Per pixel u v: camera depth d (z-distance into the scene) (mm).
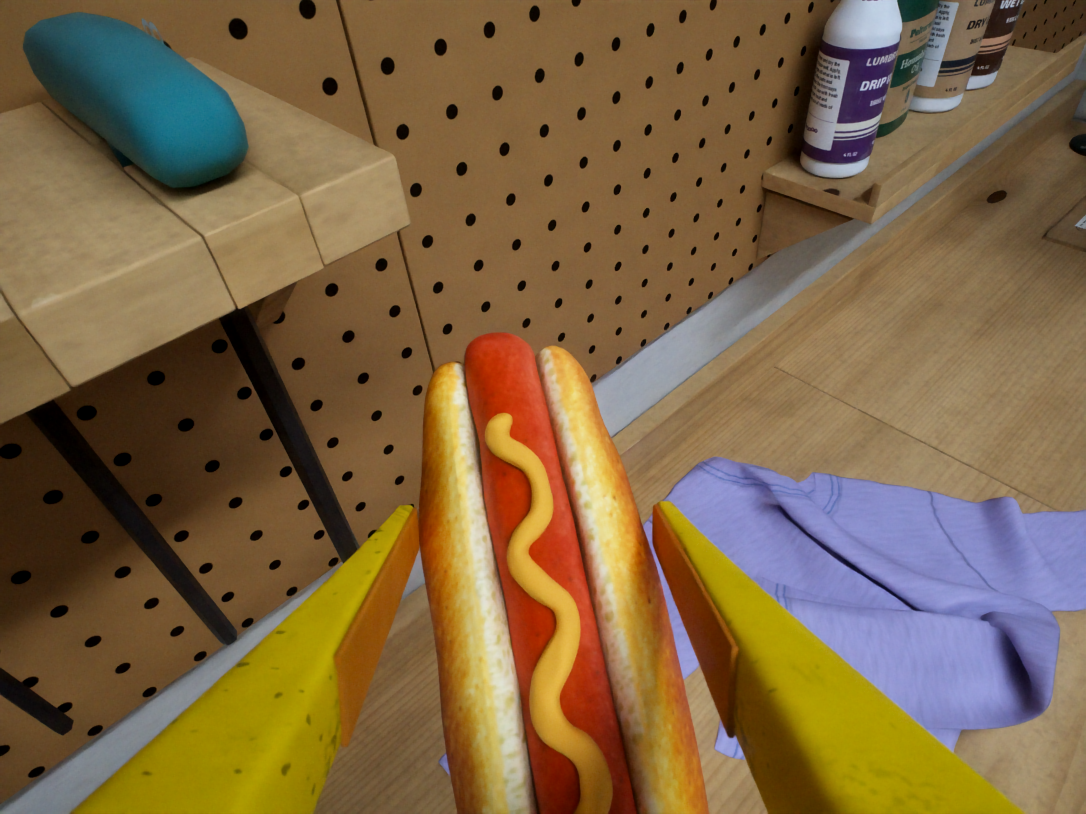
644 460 596
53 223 144
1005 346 695
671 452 627
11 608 268
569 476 168
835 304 731
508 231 352
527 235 362
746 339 649
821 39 436
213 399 284
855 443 620
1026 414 628
